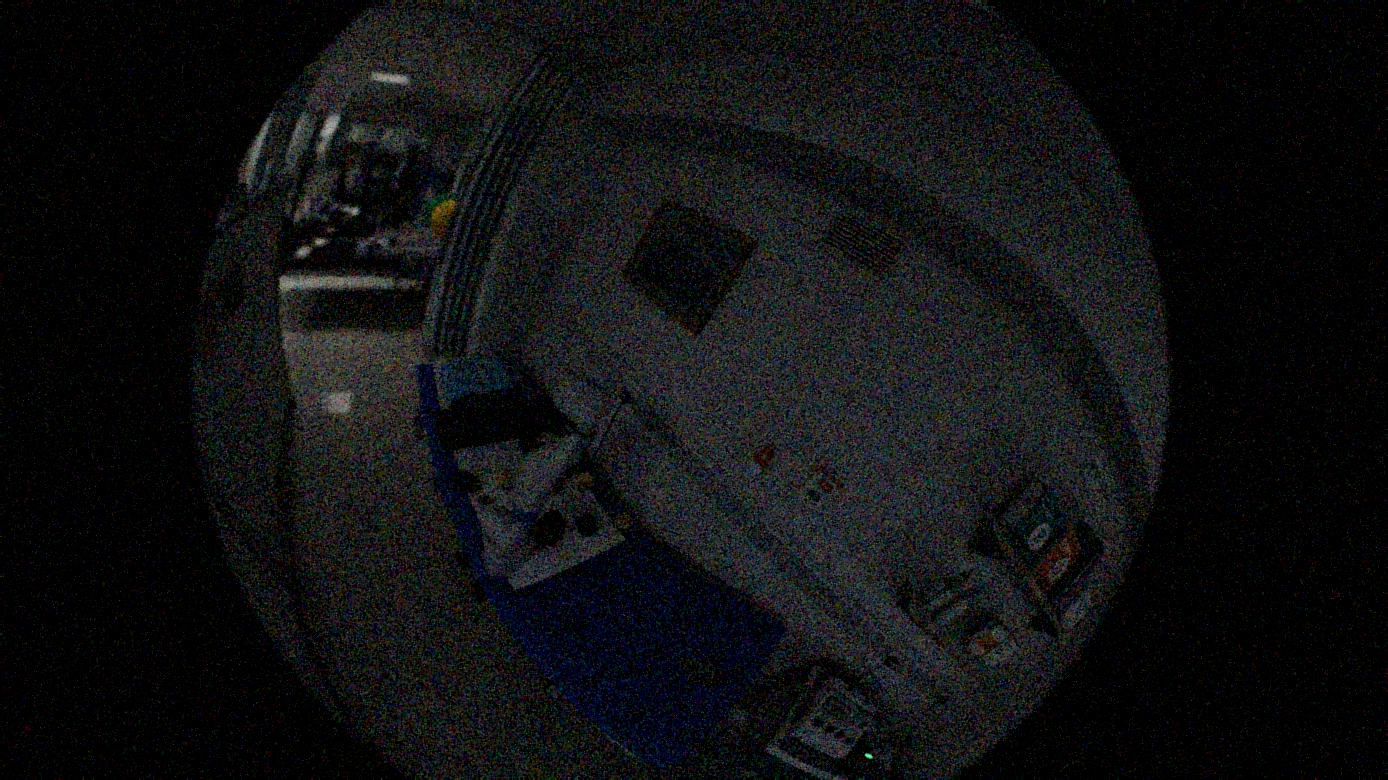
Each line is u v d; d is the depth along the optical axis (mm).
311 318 1246
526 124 1134
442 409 996
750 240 930
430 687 429
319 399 1010
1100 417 220
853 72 440
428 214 2501
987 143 281
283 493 465
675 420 1150
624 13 516
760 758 361
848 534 771
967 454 566
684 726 384
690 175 1078
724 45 616
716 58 687
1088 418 270
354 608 461
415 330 2134
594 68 1088
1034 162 199
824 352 827
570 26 632
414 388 1705
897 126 423
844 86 471
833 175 670
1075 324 230
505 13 443
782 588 892
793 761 298
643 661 584
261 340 371
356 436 1114
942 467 612
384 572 734
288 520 414
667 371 1174
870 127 466
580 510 1105
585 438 580
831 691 515
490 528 578
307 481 661
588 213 1480
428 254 2122
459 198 1239
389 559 805
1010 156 248
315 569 409
